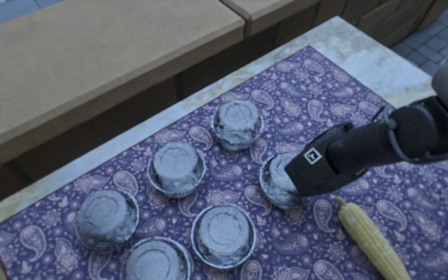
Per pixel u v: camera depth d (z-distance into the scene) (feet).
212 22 2.715
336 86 2.755
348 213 1.960
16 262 1.839
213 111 2.537
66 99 2.170
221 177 2.211
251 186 2.183
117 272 1.835
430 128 1.139
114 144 2.329
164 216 2.037
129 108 2.732
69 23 2.631
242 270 1.872
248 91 2.675
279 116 2.538
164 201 2.094
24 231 1.941
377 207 2.134
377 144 1.374
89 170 2.196
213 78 3.249
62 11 2.718
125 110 2.716
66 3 2.785
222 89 2.680
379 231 1.920
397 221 2.084
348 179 1.640
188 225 2.011
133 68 2.364
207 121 2.479
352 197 2.168
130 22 2.670
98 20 2.668
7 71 2.295
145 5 2.814
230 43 2.838
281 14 3.046
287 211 2.092
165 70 2.529
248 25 2.873
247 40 3.189
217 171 2.236
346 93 2.713
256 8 2.858
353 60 2.962
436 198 2.190
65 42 2.496
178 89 3.042
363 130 1.469
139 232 1.971
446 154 1.242
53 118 2.129
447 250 1.989
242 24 2.774
